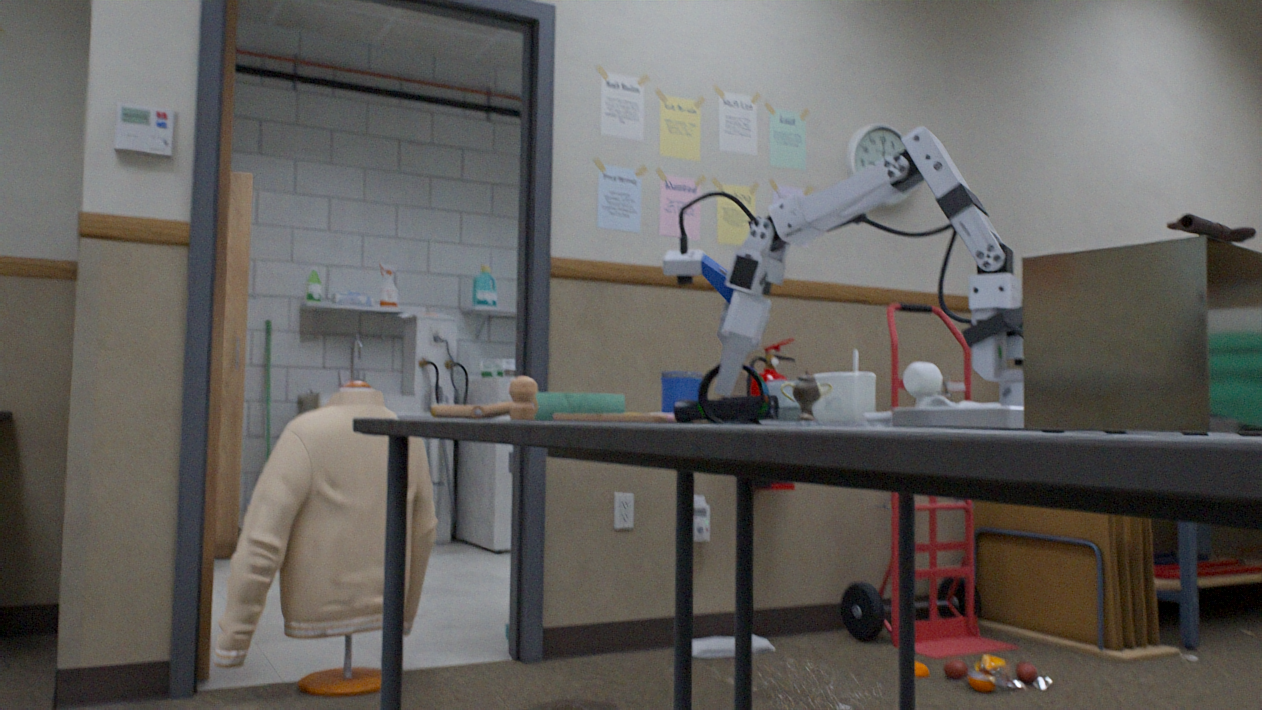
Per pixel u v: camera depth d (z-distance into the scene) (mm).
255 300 5892
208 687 2796
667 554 3384
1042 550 3586
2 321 3404
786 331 3656
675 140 3481
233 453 5276
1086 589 3432
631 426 934
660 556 3372
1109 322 555
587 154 3325
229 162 2941
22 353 3426
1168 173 4701
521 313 3241
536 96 3250
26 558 3401
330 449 2731
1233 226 4908
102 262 2657
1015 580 3695
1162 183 4678
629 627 3303
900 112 3962
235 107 5896
